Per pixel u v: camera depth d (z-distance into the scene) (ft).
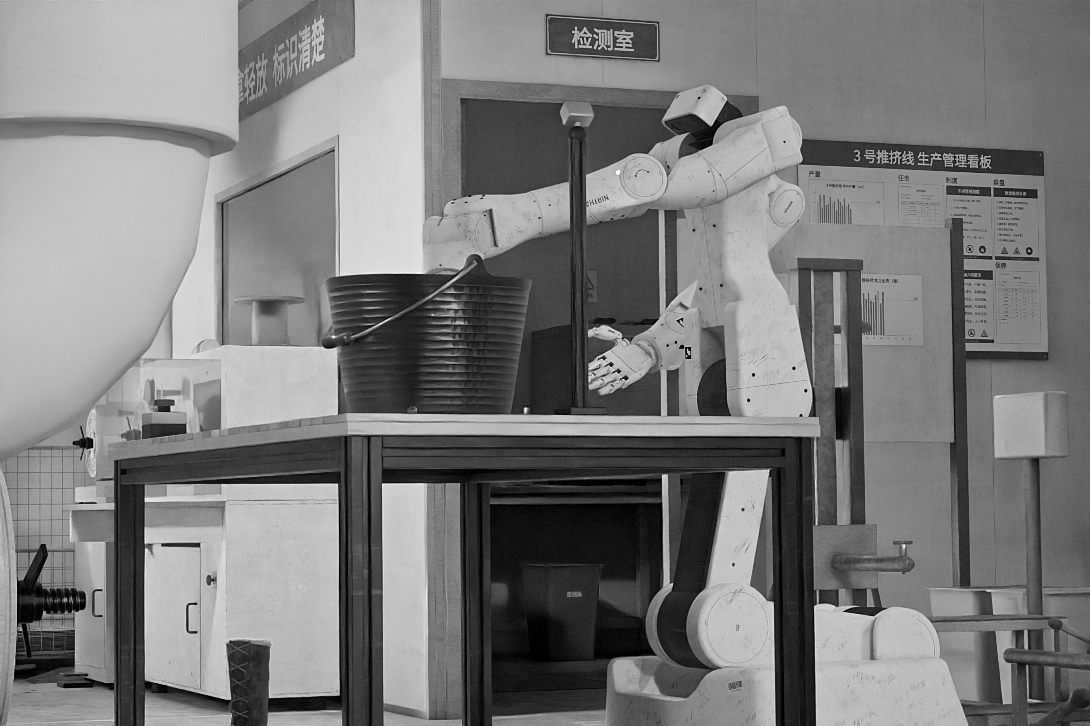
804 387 15.072
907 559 20.959
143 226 2.399
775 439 12.855
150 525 28.257
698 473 15.192
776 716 12.915
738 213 15.058
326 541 28.875
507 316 13.064
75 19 2.350
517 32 28.032
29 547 37.287
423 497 27.429
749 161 14.339
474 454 12.218
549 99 28.084
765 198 15.126
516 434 12.241
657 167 14.192
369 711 11.922
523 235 13.980
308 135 31.664
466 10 27.825
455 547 27.351
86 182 2.368
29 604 11.545
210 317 36.086
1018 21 30.435
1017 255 30.195
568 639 38.284
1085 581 30.295
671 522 23.677
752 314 14.942
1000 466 29.961
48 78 2.341
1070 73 30.662
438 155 27.593
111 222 2.377
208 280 36.220
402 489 28.089
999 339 30.032
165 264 2.435
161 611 31.232
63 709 29.376
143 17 2.376
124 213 2.385
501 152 40.422
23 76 2.344
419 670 27.475
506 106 40.503
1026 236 30.257
